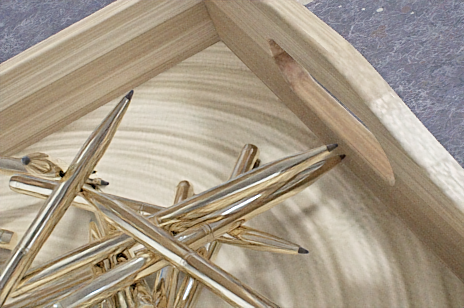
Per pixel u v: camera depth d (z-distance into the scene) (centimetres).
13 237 50.7
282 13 44.3
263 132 51.0
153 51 57.3
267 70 51.6
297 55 44.8
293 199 46.7
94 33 55.8
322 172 45.3
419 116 50.5
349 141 44.9
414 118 38.5
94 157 43.3
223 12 53.9
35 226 43.7
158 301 41.1
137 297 40.1
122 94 57.8
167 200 49.7
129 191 51.2
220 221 42.7
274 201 43.9
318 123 47.7
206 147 51.7
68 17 70.1
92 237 45.8
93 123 56.6
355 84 39.8
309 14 43.5
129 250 44.2
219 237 43.7
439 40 54.4
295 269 43.5
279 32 45.6
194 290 43.7
